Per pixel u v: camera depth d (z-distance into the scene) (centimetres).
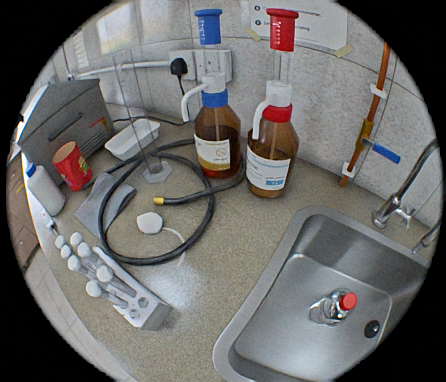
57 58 93.3
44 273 108.3
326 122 39.9
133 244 37.4
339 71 29.5
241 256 35.4
